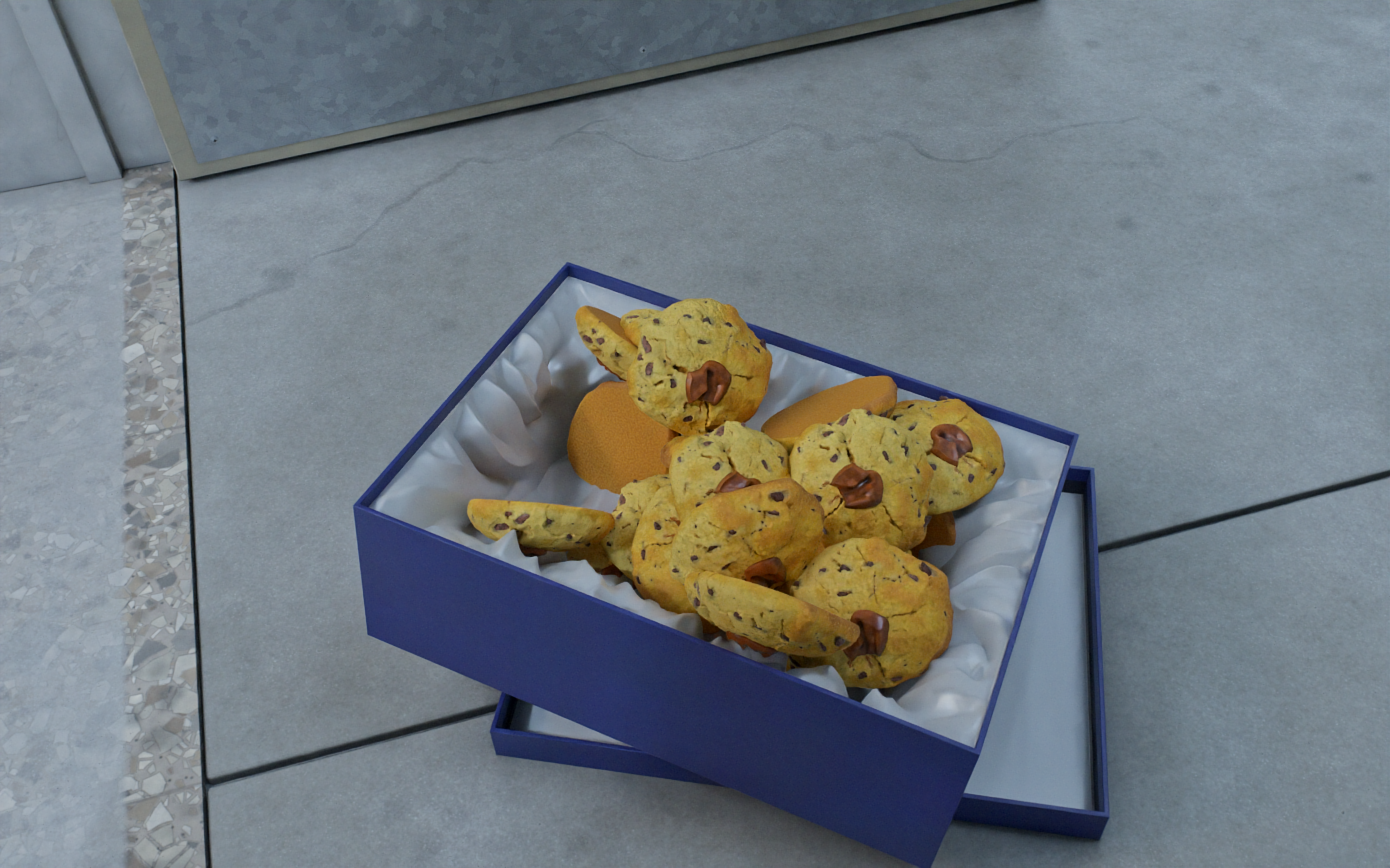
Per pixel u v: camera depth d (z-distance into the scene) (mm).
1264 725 794
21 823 771
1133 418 964
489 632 726
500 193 1161
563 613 688
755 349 768
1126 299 1050
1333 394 975
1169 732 792
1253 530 892
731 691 672
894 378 824
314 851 755
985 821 753
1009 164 1172
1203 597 857
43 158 1168
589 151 1200
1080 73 1265
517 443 815
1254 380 986
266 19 1093
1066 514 898
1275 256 1080
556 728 798
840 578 693
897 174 1166
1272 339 1015
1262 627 840
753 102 1246
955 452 760
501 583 693
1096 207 1128
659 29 1224
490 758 792
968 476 762
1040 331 1027
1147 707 804
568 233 1122
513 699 810
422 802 774
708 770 725
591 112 1241
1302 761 777
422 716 812
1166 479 924
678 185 1163
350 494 933
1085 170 1163
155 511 927
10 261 1115
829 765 678
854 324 1038
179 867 750
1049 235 1105
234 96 1131
